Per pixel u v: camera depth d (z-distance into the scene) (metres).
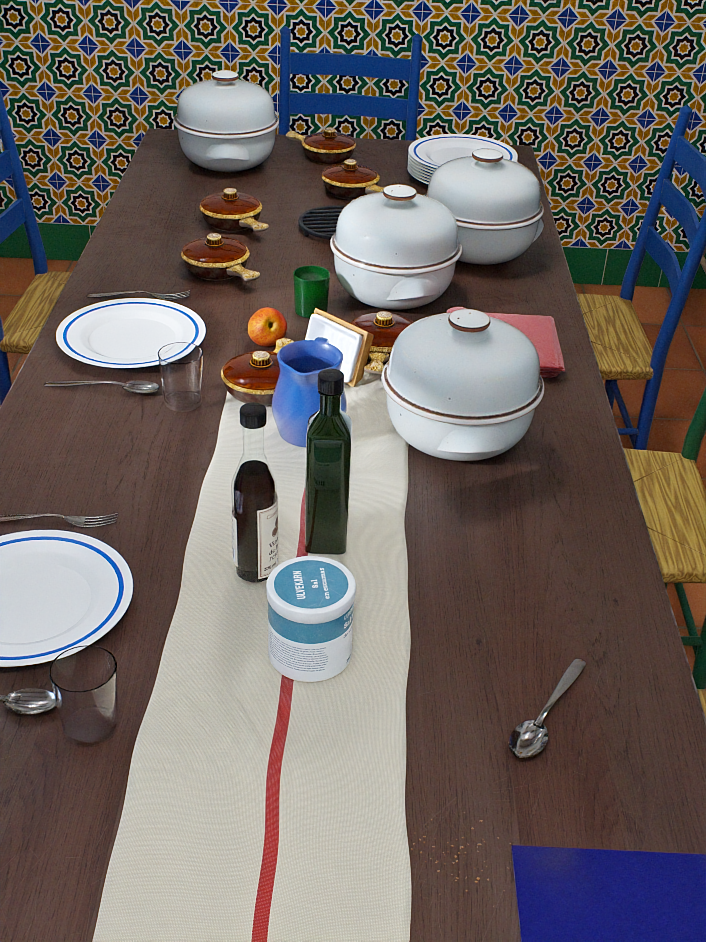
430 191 2.307
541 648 1.430
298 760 1.267
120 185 2.642
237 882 1.138
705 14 3.536
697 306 3.943
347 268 2.118
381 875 1.150
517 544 1.600
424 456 1.772
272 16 3.567
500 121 3.736
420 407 1.675
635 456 2.341
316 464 1.476
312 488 1.498
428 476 1.728
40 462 1.719
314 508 1.517
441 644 1.428
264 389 1.832
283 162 2.807
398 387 1.702
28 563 1.517
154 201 2.572
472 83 3.669
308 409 1.727
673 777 1.269
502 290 2.266
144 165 2.753
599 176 3.834
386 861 1.164
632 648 1.436
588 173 3.829
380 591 1.505
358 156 2.862
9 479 1.681
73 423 1.811
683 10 3.530
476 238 2.270
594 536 1.622
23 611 1.442
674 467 2.313
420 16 3.557
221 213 2.416
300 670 1.353
